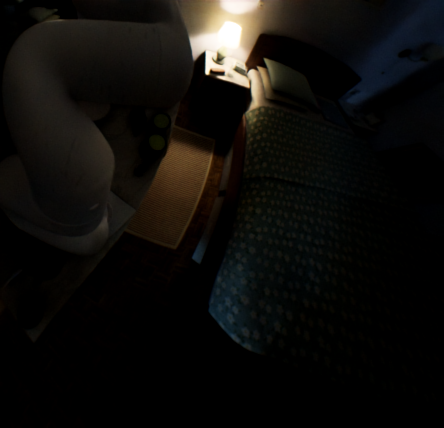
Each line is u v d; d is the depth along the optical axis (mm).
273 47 794
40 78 99
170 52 105
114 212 306
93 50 114
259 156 446
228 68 1088
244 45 1053
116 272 323
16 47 108
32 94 89
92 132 107
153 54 107
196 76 1524
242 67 979
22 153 80
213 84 1114
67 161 78
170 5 132
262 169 368
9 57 104
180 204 707
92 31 122
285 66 689
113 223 276
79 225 86
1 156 433
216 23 1148
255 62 987
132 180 396
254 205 252
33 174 78
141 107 615
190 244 392
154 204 764
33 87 92
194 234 452
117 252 472
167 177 926
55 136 82
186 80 103
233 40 930
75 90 123
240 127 838
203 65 1323
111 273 319
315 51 437
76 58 115
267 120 572
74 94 128
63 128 89
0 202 107
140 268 327
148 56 107
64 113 98
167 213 675
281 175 259
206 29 1243
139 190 364
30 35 119
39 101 89
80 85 119
